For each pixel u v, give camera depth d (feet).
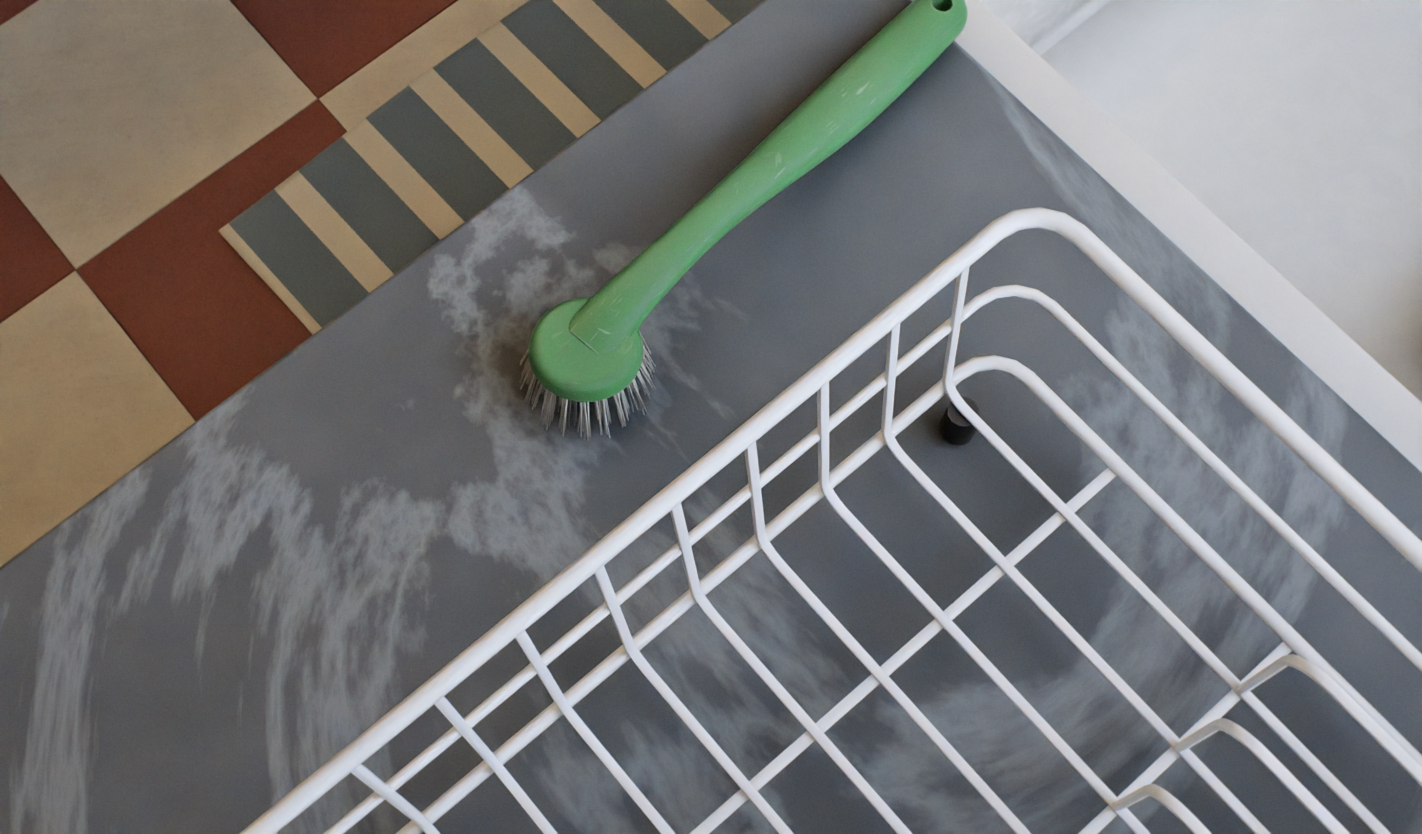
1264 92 3.106
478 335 2.115
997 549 1.997
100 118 5.734
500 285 2.140
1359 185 3.031
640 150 2.207
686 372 2.090
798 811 1.892
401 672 1.961
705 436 2.058
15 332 5.448
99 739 1.941
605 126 2.221
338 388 2.094
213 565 2.014
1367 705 1.839
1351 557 1.983
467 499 2.036
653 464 2.047
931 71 2.239
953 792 1.895
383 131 5.665
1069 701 1.929
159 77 5.788
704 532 1.759
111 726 1.946
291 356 2.111
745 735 1.924
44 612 1.998
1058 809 1.885
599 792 1.905
